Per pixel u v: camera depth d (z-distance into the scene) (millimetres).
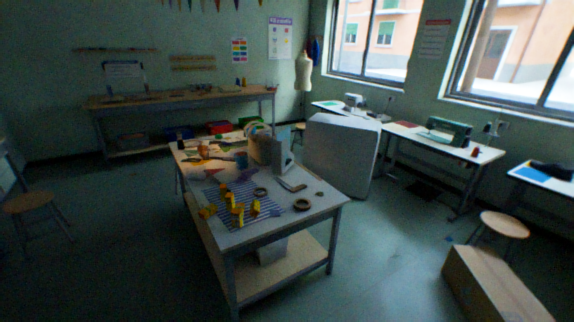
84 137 3610
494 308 1485
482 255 1837
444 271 2014
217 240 1291
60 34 3067
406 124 3204
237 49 4257
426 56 3066
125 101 3251
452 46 2808
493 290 1577
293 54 4862
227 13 3960
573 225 2114
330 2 4293
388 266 2088
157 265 2028
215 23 3926
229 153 2252
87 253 2116
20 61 2979
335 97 4601
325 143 2853
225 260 1329
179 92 3845
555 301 1845
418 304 1793
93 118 3075
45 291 1796
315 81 4994
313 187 1780
